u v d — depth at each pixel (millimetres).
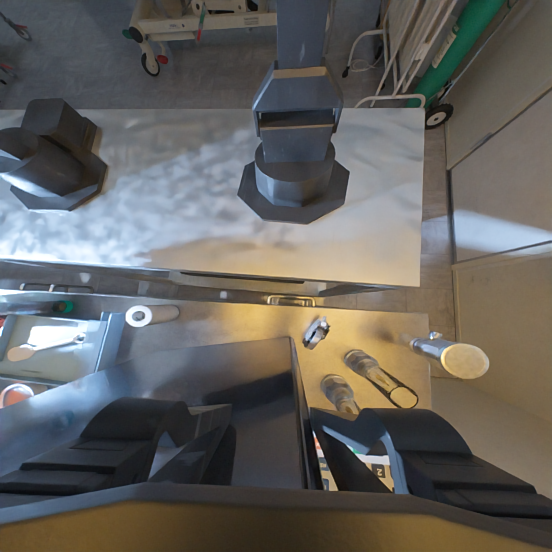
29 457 98
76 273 1415
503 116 990
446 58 1038
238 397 136
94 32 1811
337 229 351
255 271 350
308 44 167
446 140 1355
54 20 1880
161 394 156
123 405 56
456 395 915
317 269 342
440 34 1111
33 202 401
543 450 576
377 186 359
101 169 402
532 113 868
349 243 345
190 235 372
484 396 920
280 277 352
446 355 206
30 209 399
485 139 1068
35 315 358
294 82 190
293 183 288
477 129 1133
